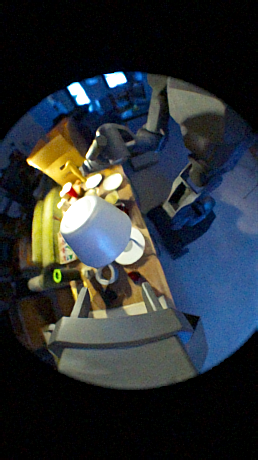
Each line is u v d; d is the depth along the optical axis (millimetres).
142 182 1533
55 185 899
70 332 52
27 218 1567
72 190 710
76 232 211
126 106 1279
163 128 347
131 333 57
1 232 1807
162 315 71
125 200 642
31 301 1095
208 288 960
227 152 201
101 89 2540
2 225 2030
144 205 1425
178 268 1117
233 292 848
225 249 1009
